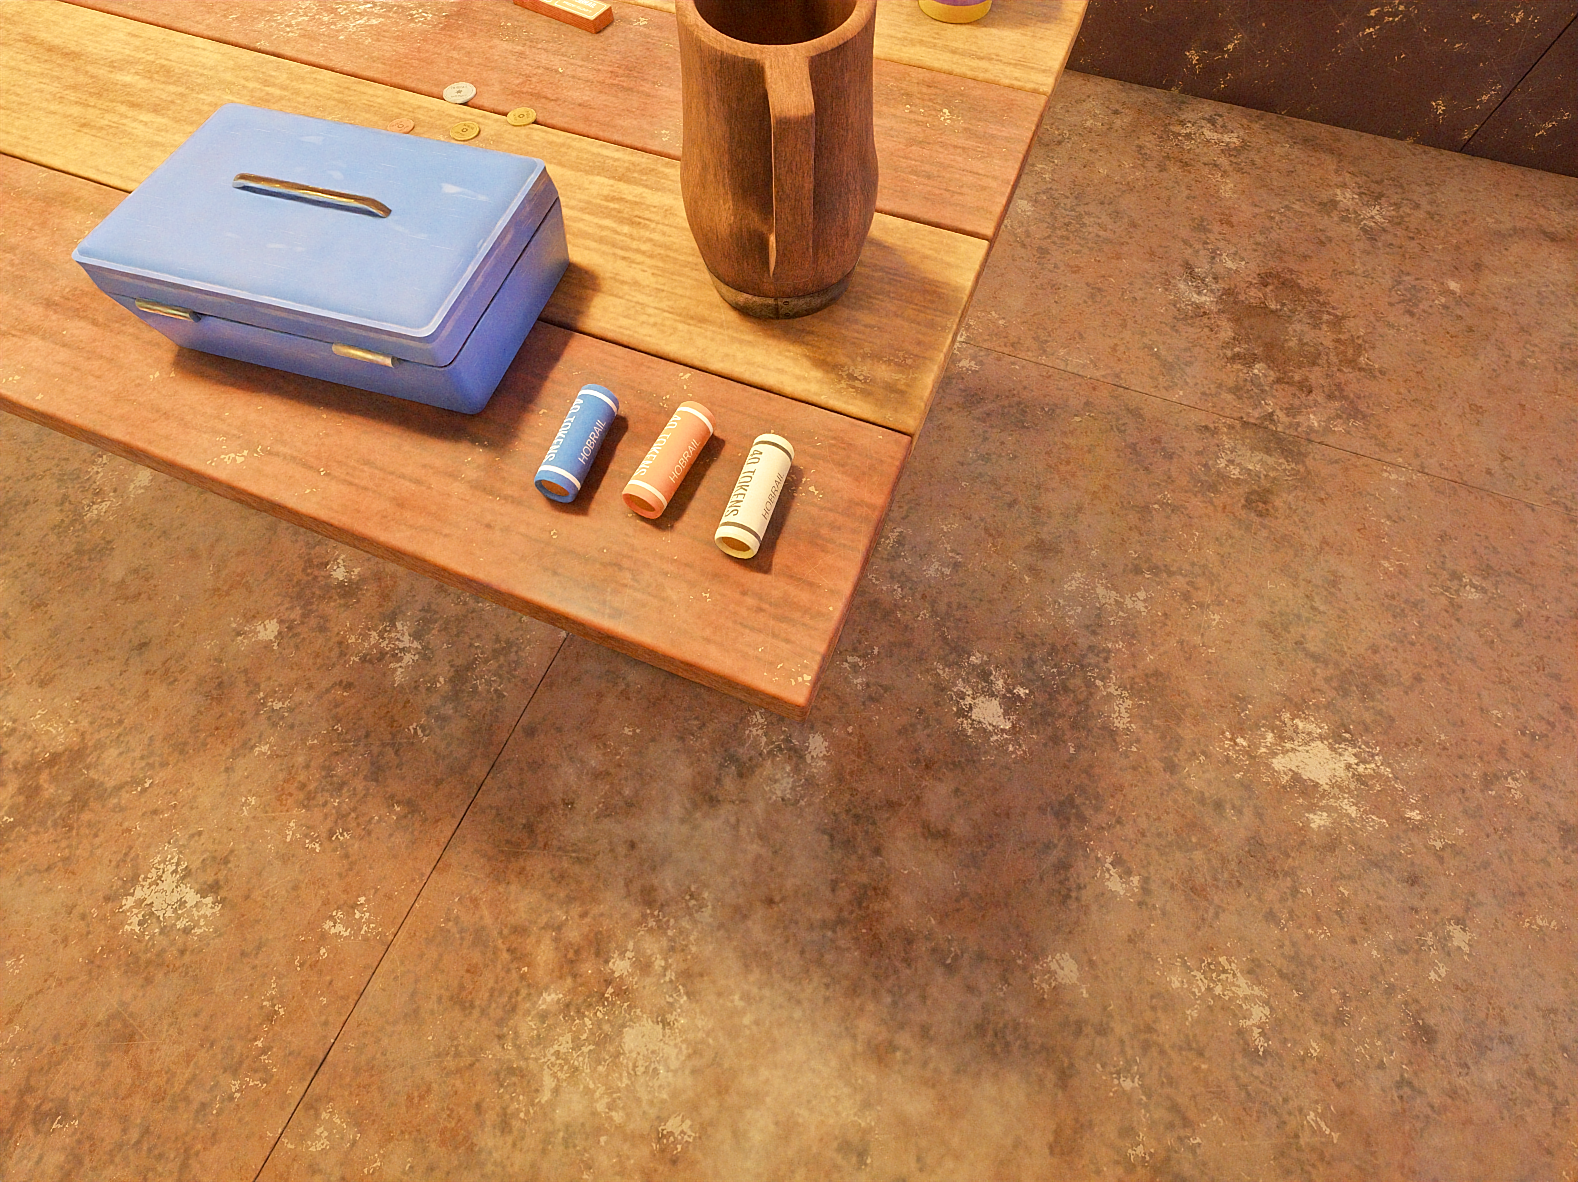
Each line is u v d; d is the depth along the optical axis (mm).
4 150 593
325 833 1077
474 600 1245
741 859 1058
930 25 665
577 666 1191
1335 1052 949
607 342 496
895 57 643
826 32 417
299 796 1101
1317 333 1507
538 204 462
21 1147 911
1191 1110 922
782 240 400
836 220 432
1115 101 1864
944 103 613
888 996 980
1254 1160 899
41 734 1145
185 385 480
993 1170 896
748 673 389
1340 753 1121
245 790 1105
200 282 413
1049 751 1125
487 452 455
